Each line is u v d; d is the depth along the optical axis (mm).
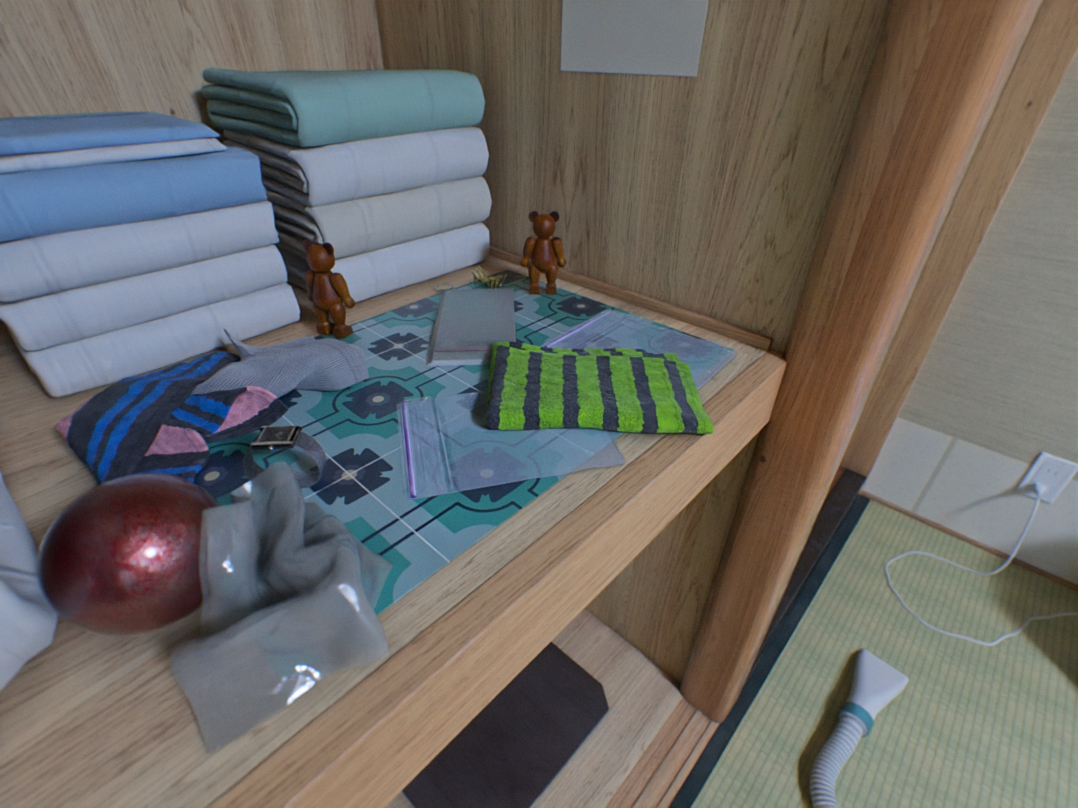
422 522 427
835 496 1467
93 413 476
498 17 763
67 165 516
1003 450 1316
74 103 703
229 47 799
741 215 641
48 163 505
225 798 269
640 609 1109
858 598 1299
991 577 1356
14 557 334
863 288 561
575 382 564
